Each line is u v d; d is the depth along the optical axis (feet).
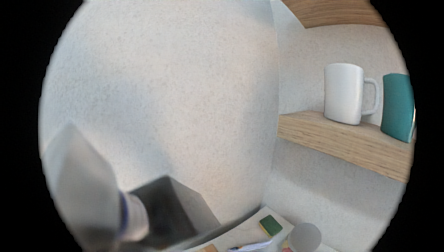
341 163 0.627
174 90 0.581
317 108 0.812
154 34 0.411
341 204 0.547
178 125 0.641
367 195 0.312
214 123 0.781
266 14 0.810
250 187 1.260
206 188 0.870
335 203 0.613
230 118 0.849
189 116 0.669
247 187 1.220
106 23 0.187
